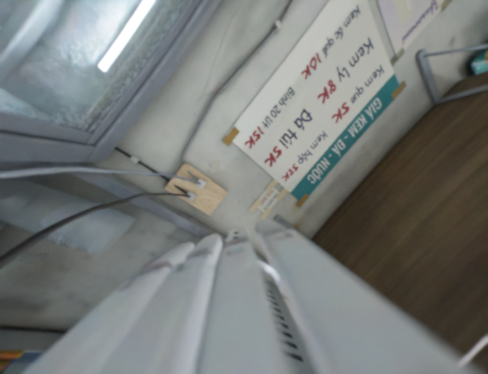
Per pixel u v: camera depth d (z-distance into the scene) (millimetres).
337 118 423
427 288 285
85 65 212
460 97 460
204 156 356
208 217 399
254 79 343
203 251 58
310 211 491
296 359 270
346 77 399
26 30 192
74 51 207
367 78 416
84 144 231
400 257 330
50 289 343
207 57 309
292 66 355
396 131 498
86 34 207
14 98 195
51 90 211
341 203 518
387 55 419
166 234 379
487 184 315
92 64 214
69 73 211
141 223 356
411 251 325
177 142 333
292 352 277
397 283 312
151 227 365
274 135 386
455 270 277
